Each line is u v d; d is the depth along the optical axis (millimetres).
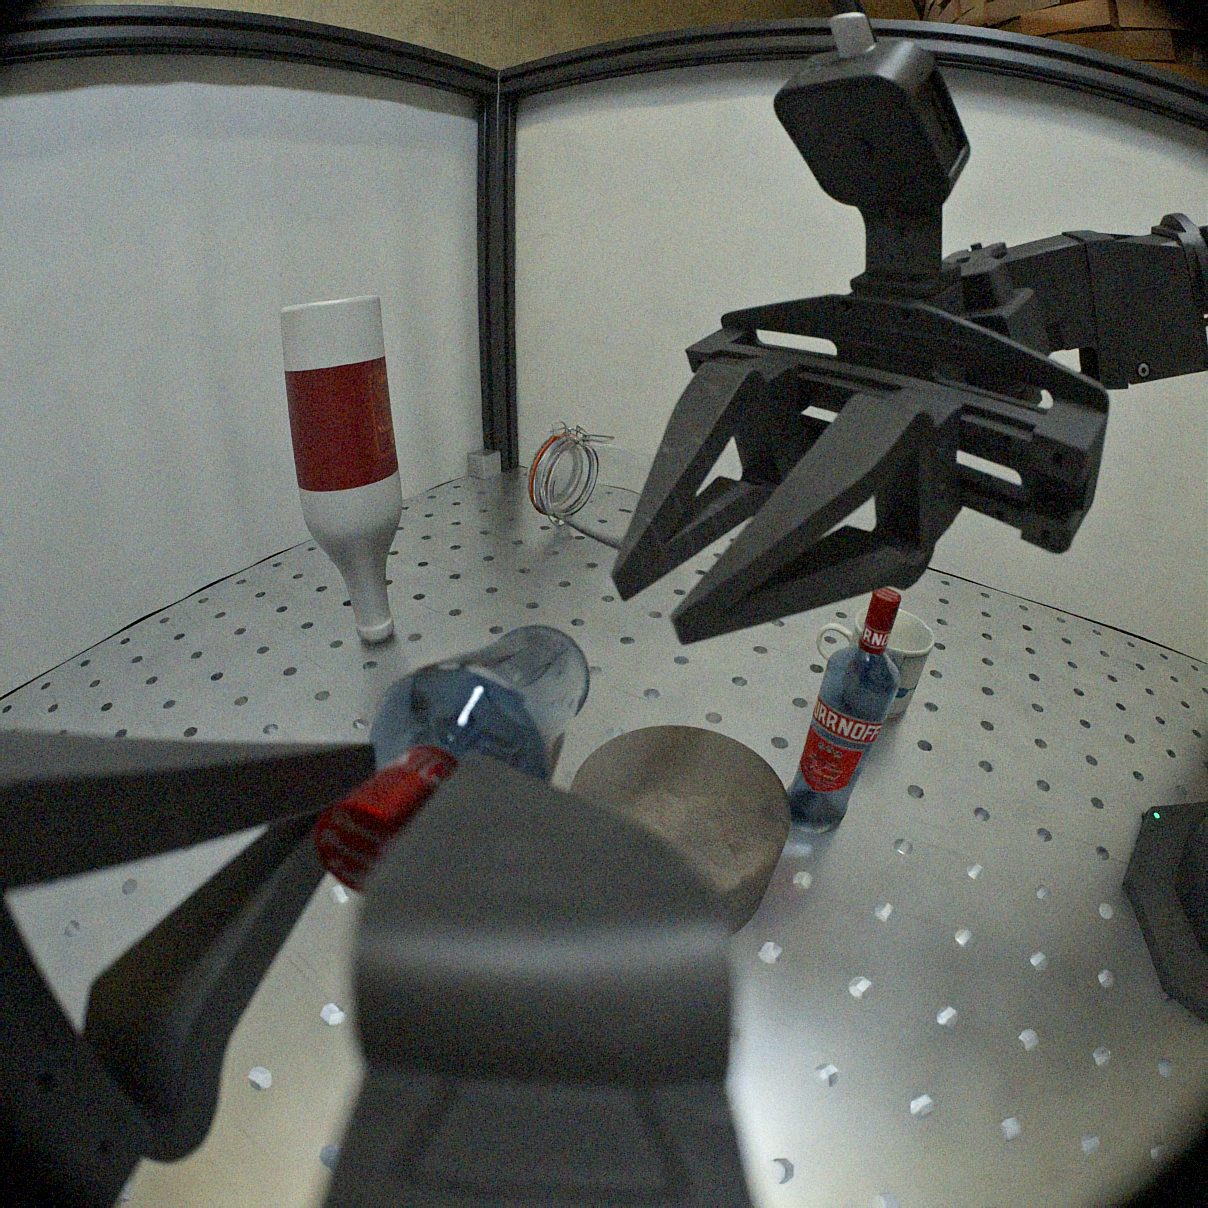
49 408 348
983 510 138
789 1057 193
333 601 535
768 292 597
